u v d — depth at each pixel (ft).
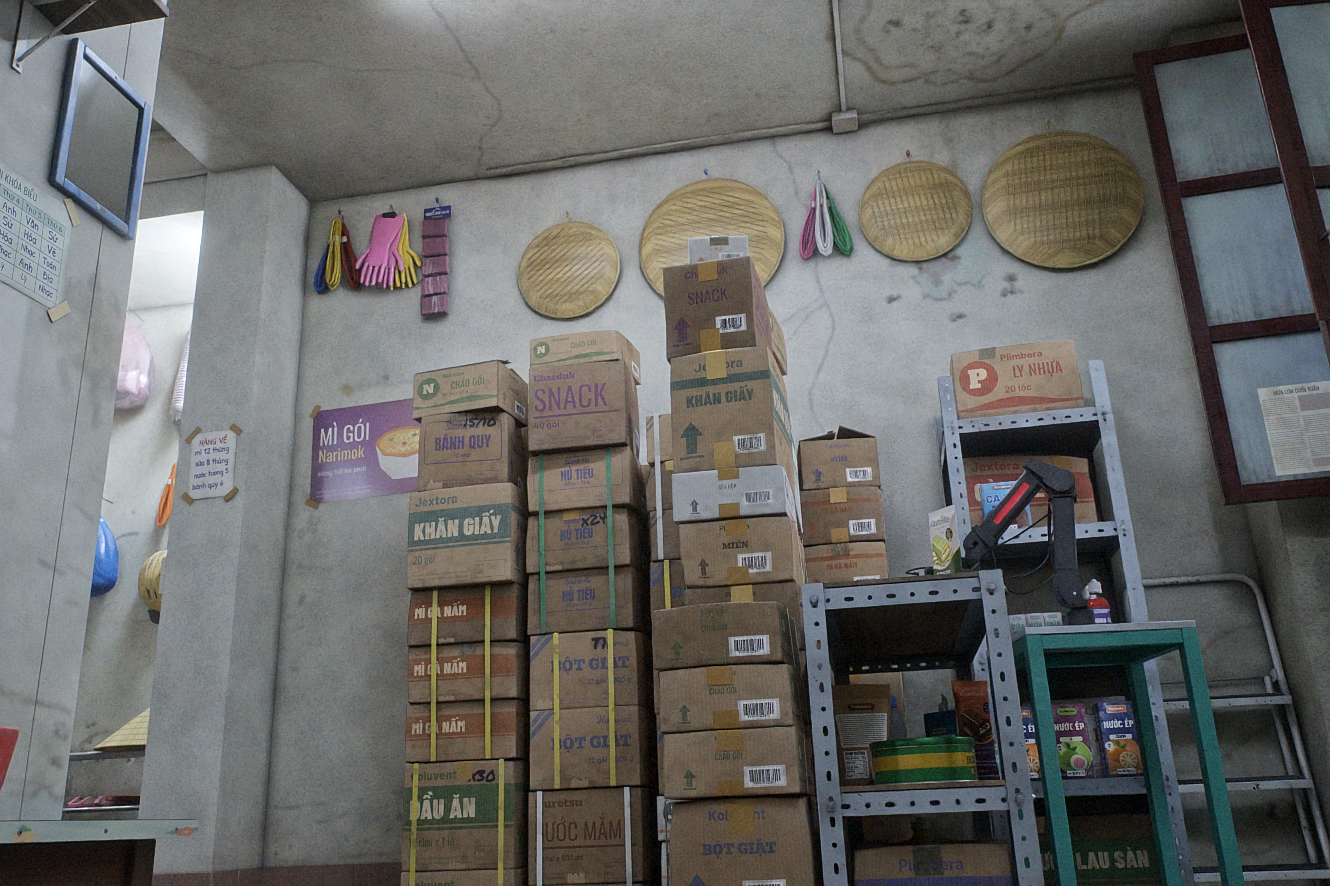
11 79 6.556
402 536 12.990
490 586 10.871
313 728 12.475
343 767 12.270
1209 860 10.401
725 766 6.575
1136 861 9.465
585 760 10.216
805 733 7.718
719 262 9.043
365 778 12.185
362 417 13.575
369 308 14.042
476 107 12.907
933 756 6.535
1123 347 12.049
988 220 12.694
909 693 11.371
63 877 4.216
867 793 6.381
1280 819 10.393
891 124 13.428
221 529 12.393
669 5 11.421
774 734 6.582
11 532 6.214
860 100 13.061
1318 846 10.196
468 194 14.287
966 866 6.275
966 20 11.811
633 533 10.929
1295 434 10.182
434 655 10.745
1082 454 11.732
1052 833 7.540
